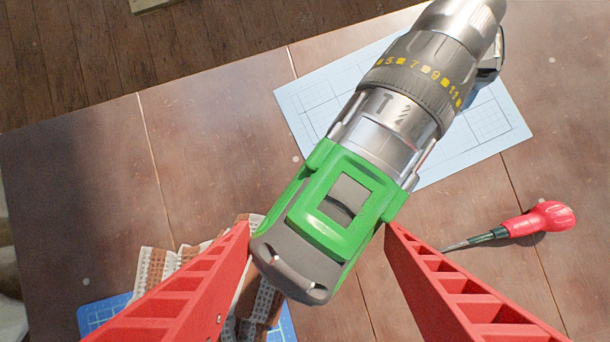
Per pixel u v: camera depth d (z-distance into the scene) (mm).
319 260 108
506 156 327
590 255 312
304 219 107
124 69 1152
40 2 1202
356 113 122
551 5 339
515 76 334
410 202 329
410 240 109
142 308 75
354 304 322
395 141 108
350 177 109
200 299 77
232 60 1127
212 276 86
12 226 355
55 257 348
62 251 349
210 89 355
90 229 349
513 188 324
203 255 100
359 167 108
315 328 323
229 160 346
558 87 330
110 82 1151
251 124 348
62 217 352
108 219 349
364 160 107
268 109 349
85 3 1189
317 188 109
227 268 100
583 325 306
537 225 292
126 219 347
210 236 339
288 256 108
